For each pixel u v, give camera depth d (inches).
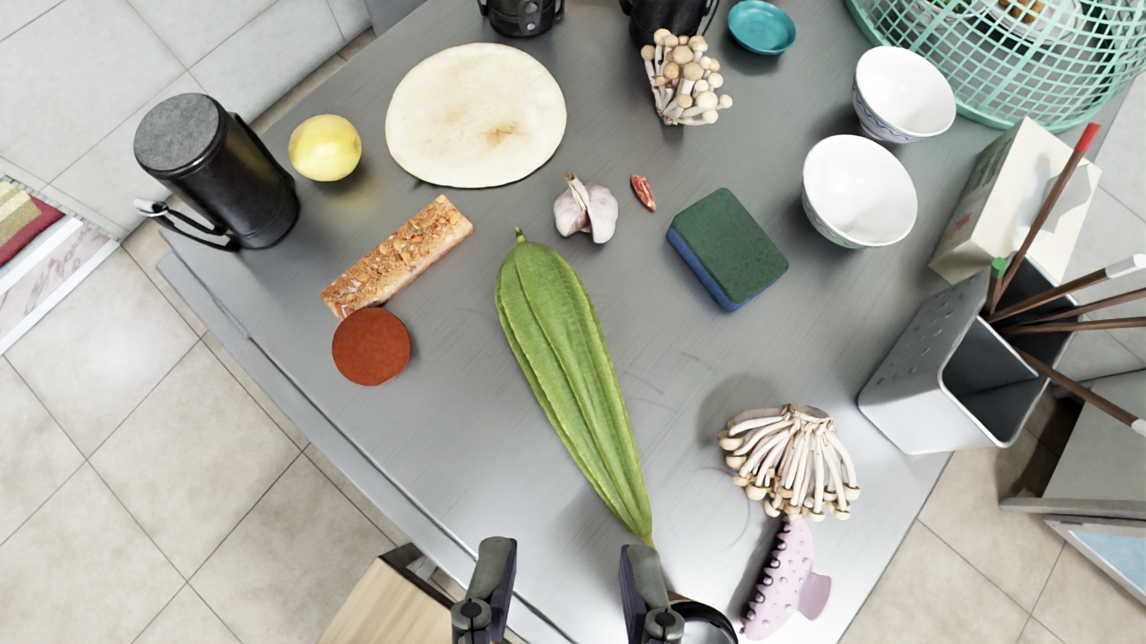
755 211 19.51
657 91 18.86
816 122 20.88
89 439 42.61
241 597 40.33
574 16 21.54
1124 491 35.56
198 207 14.65
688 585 15.92
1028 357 14.07
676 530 16.35
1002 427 13.83
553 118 19.59
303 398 17.85
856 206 19.49
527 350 15.46
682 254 18.55
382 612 21.72
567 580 15.75
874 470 17.23
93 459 42.19
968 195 19.61
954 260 18.30
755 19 21.94
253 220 16.24
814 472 15.80
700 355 17.90
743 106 20.80
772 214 19.53
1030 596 44.47
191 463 42.89
